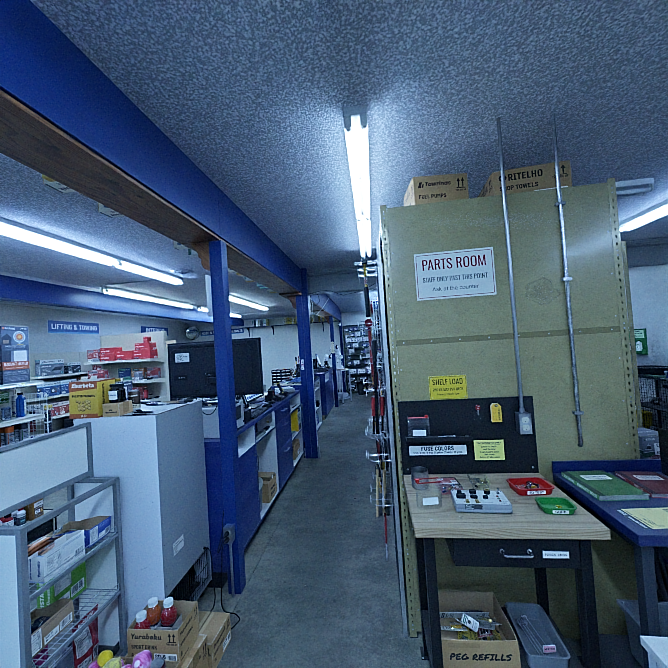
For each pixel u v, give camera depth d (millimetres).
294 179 2221
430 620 1306
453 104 1601
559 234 1725
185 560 1965
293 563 2458
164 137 1670
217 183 2207
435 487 1602
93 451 1831
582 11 1173
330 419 7059
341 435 5781
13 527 1282
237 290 6224
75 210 2466
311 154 1943
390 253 1836
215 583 2260
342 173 2184
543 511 1324
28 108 1001
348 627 1875
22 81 976
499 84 1492
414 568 1790
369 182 2332
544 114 1720
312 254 4090
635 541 1154
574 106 1673
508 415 1711
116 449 1813
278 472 3450
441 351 1792
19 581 1260
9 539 1270
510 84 1496
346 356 10825
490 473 1721
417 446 1768
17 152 1178
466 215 1787
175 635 1466
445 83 1465
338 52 1273
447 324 1790
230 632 1849
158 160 1607
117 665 1343
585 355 1698
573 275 1712
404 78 1422
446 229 1799
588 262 1704
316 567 2397
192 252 2599
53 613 1546
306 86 1430
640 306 4993
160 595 1765
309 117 1626
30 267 3851
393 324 1827
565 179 1873
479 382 1763
